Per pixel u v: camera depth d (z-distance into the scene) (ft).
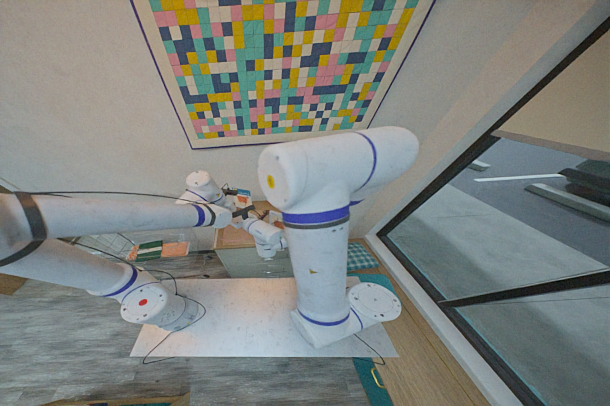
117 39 2.026
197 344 2.301
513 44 2.133
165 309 1.906
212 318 2.539
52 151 3.143
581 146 1.882
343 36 2.032
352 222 5.672
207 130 2.883
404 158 0.894
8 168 3.394
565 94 1.943
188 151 3.268
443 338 3.358
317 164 0.763
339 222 0.970
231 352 2.214
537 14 1.943
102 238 5.785
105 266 1.747
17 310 5.737
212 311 2.615
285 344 2.248
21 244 1.158
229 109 2.644
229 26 1.926
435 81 2.518
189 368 4.342
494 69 2.313
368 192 1.160
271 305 2.636
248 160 3.496
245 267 4.357
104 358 4.598
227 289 2.873
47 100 2.492
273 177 0.891
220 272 6.429
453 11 1.965
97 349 4.764
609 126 1.727
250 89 2.437
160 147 3.175
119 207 1.149
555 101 2.009
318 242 1.046
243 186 4.092
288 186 0.798
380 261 4.837
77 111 2.627
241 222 2.681
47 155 3.203
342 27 1.974
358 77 2.364
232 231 3.648
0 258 1.101
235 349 2.236
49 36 1.982
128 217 1.181
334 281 1.253
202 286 2.939
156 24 1.896
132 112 2.673
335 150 0.781
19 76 2.259
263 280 2.963
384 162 0.866
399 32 2.027
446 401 2.780
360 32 2.011
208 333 2.393
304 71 2.300
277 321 2.461
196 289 2.903
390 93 2.619
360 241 5.432
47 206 0.885
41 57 2.121
